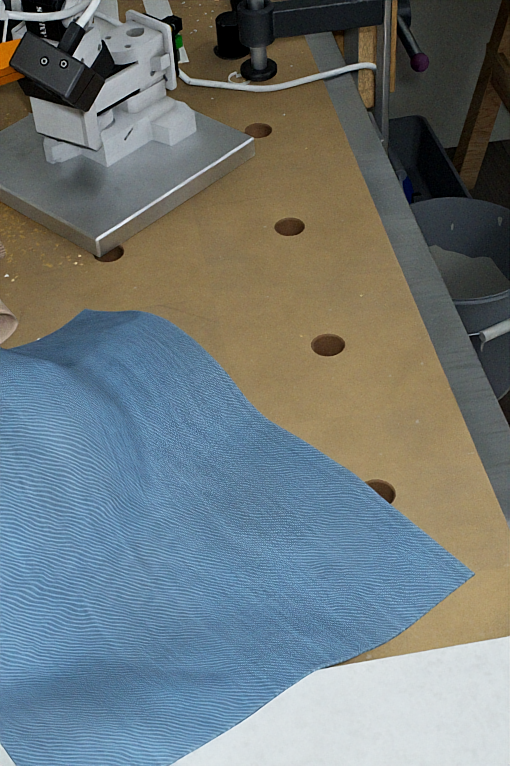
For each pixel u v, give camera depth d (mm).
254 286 849
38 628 642
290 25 932
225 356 800
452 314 819
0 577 637
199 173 919
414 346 798
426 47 2365
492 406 757
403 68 2387
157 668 624
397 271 853
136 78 919
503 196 2399
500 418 750
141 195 902
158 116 947
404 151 2457
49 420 651
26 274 871
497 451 731
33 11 836
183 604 656
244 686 602
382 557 677
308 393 772
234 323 823
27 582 641
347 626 641
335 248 875
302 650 620
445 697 594
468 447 733
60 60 732
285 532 692
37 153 948
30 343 805
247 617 649
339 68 1040
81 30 743
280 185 933
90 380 697
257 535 691
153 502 684
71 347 766
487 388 768
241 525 695
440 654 611
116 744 579
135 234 898
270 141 976
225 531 690
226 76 1049
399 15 1278
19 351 787
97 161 934
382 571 670
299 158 957
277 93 1026
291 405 766
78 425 656
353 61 1139
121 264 874
